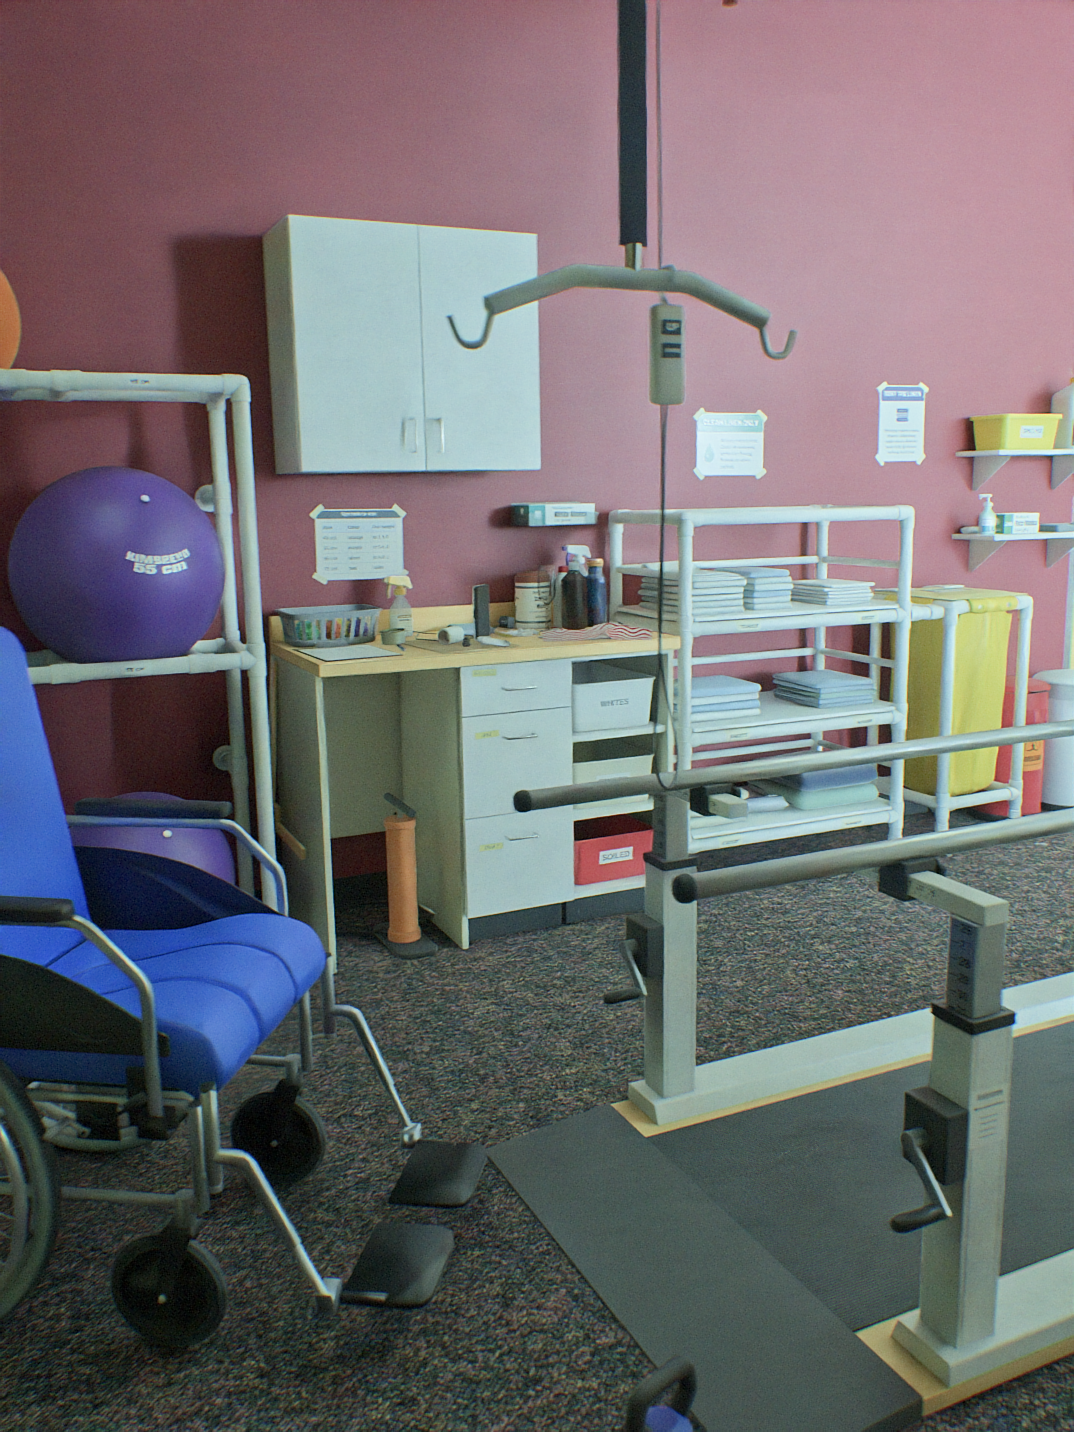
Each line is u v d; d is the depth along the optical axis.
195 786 3.803
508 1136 2.601
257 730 3.279
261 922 2.276
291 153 3.625
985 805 4.951
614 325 4.161
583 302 4.099
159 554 3.030
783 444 4.530
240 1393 1.870
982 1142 1.783
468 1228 2.279
